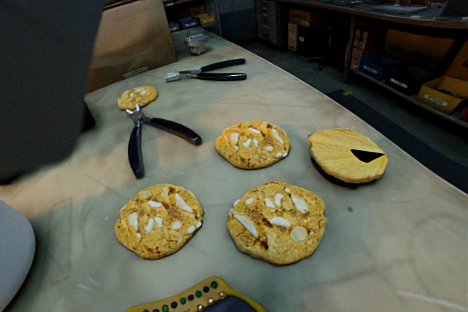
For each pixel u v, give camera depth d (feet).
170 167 0.657
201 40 1.332
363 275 0.357
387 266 0.358
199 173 0.623
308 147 0.637
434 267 0.339
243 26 10.510
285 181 0.559
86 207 0.582
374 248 0.389
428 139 4.413
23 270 0.401
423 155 4.078
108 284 0.412
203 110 0.867
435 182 0.468
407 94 5.040
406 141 4.474
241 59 1.157
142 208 0.511
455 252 0.351
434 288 0.317
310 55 8.967
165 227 0.469
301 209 0.448
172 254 0.455
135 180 0.637
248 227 0.441
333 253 0.403
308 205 0.459
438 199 0.434
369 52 6.641
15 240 0.403
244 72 1.088
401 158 0.545
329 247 0.414
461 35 4.680
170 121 0.788
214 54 1.372
